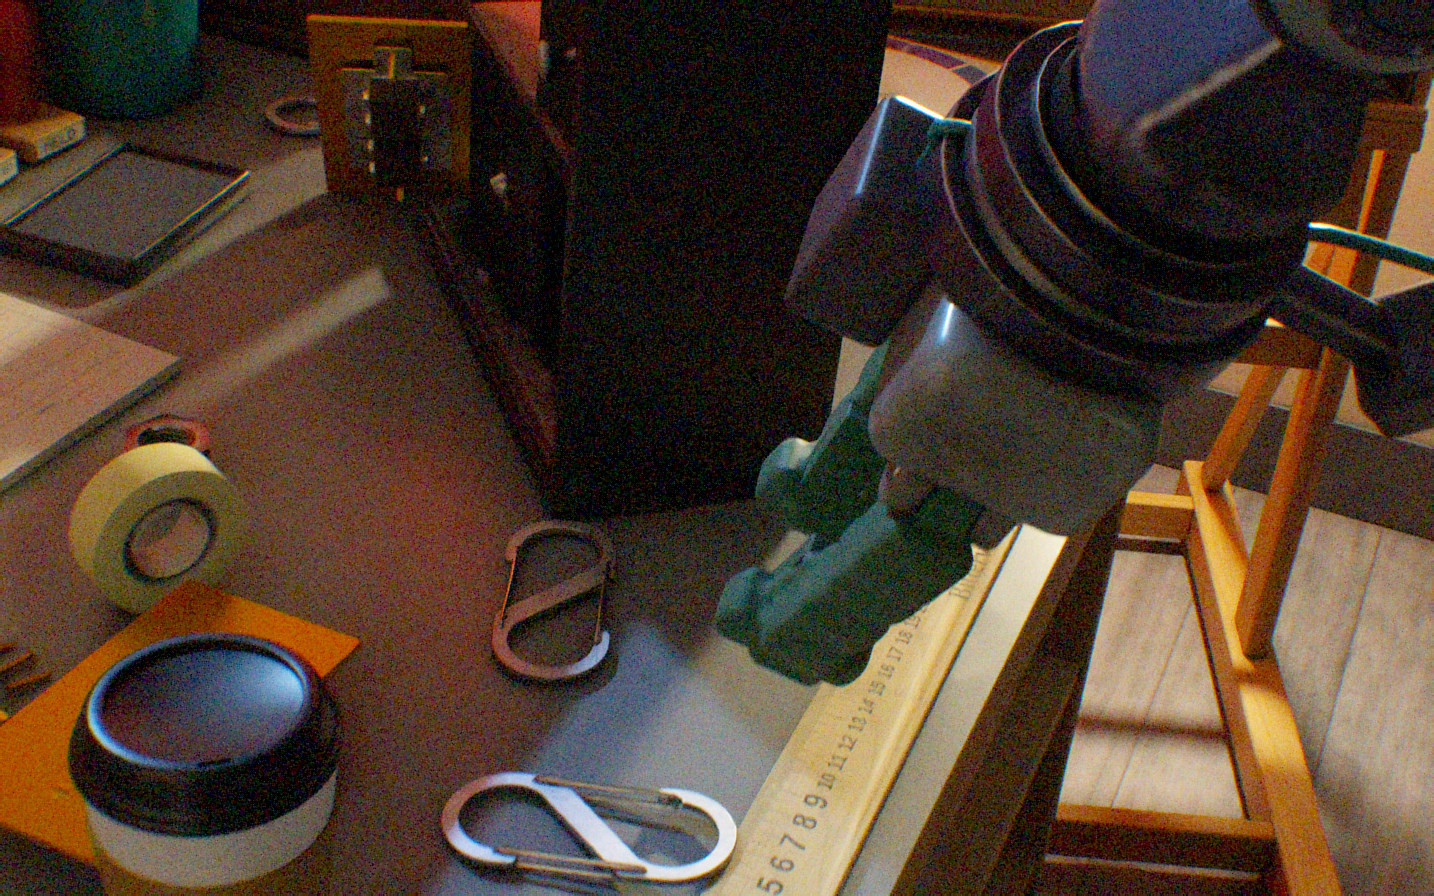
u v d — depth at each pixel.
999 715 1.006
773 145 0.698
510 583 0.719
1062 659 1.303
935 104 1.054
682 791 0.639
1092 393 0.369
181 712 0.506
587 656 0.692
